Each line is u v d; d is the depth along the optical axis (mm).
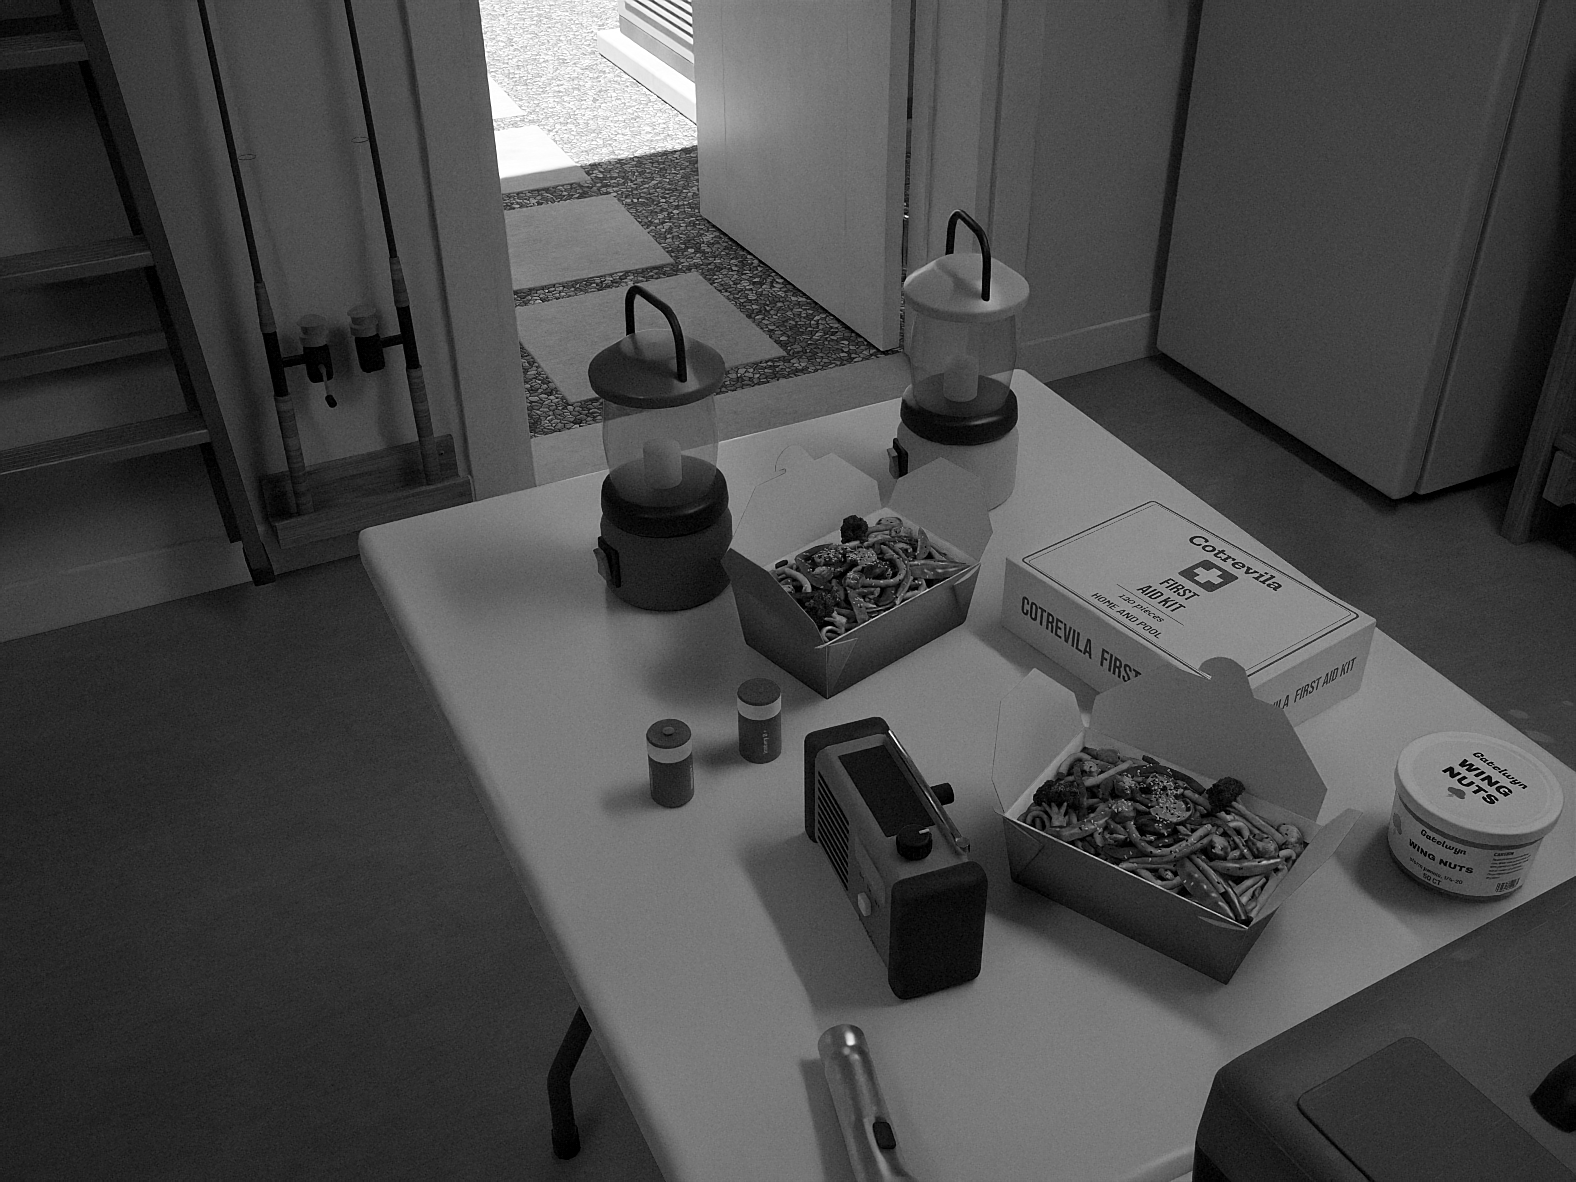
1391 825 1132
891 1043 1008
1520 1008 798
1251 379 3124
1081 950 1070
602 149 4562
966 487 1357
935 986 1034
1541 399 2686
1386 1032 787
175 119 2352
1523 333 2778
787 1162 938
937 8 2998
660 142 4605
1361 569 2761
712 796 1200
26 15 2159
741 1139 952
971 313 1402
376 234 2571
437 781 2337
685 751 1166
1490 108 2468
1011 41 2888
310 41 2379
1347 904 1102
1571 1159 727
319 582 2768
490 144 2578
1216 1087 774
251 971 2042
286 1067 1918
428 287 2655
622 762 1234
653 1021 1025
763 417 3239
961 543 1356
